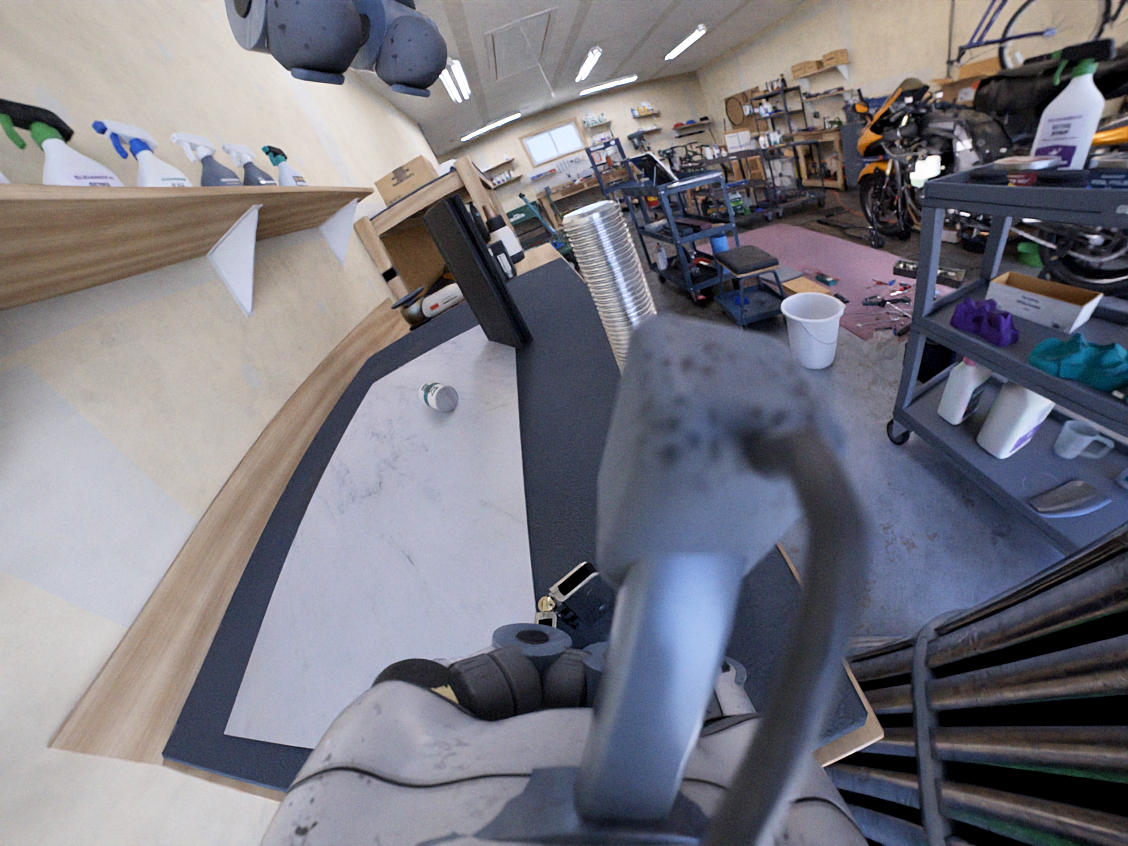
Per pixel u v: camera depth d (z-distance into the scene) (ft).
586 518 0.811
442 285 5.619
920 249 1.756
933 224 1.545
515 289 2.686
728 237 10.182
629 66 13.073
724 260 5.455
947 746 0.500
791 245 8.065
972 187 1.159
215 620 1.028
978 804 0.350
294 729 0.557
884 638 1.552
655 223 7.859
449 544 0.896
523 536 0.826
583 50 9.557
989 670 0.461
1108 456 1.245
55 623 0.500
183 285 1.363
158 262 1.143
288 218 2.153
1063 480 1.388
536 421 1.184
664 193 5.639
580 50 9.483
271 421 1.895
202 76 1.495
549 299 2.128
